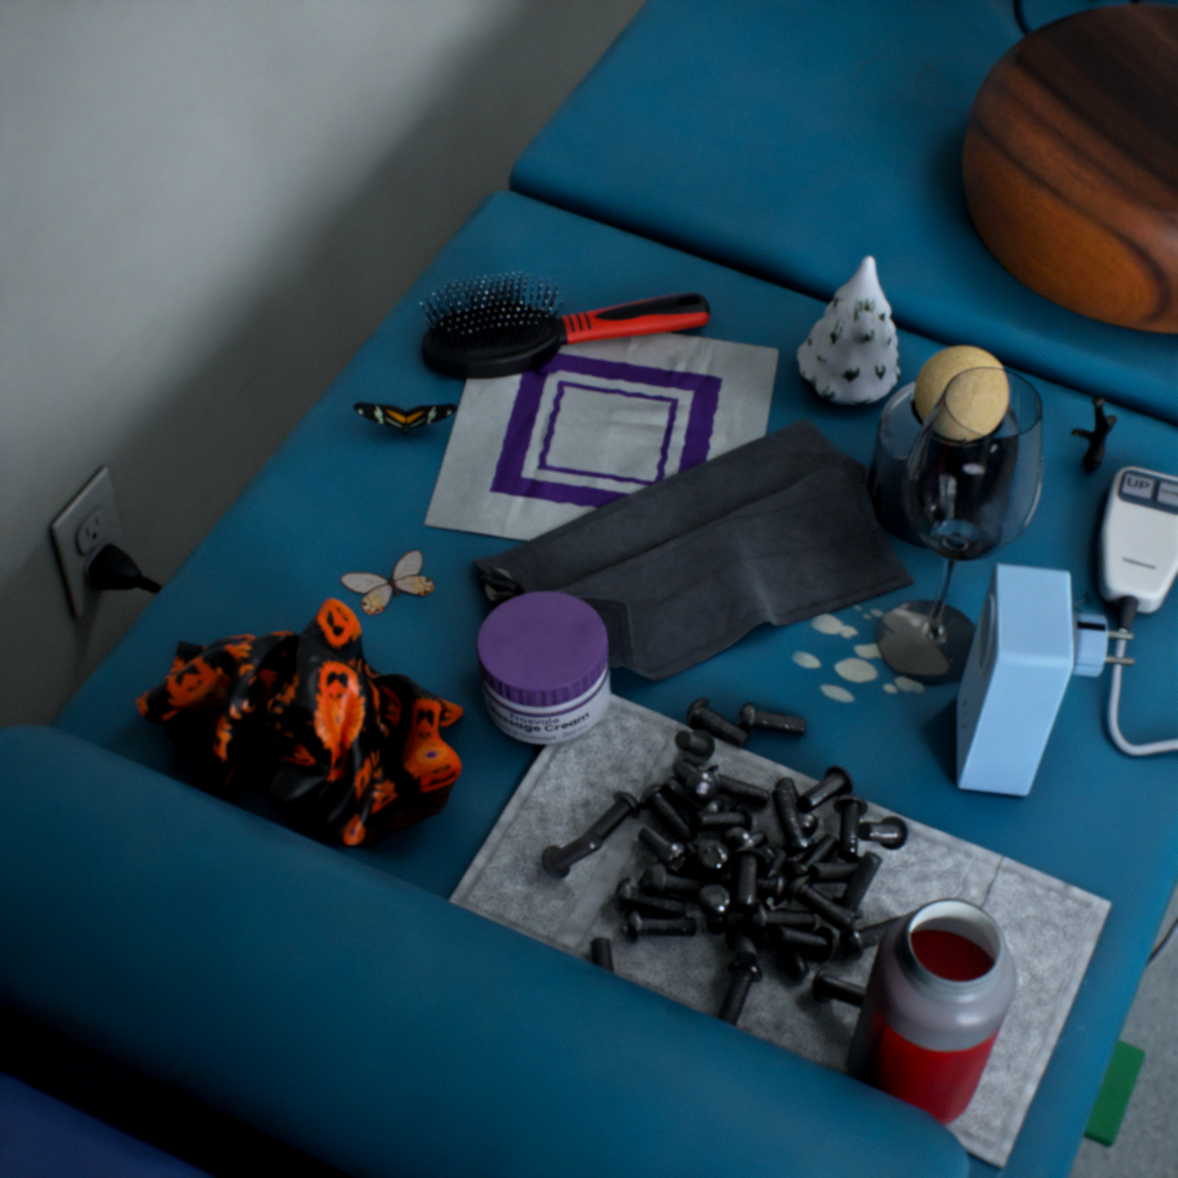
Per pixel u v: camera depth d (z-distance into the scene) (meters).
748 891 1.176
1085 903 1.230
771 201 1.633
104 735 1.291
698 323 1.523
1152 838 1.266
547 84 2.147
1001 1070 1.160
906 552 1.406
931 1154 0.985
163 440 1.674
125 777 1.111
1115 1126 1.601
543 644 1.267
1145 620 1.375
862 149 1.677
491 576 1.361
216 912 1.047
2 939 1.069
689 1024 1.030
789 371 1.513
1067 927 1.220
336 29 1.683
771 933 1.180
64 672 1.667
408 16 1.794
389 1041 1.012
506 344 1.494
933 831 1.260
